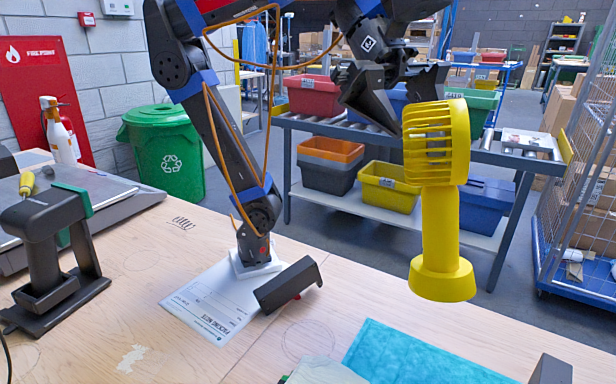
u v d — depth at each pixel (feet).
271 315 1.742
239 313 1.749
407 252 7.204
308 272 1.769
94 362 1.484
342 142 7.902
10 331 1.587
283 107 7.534
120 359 1.499
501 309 5.765
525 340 1.626
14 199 2.328
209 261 2.136
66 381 1.403
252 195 1.796
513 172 11.411
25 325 1.599
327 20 35.374
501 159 5.202
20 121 6.799
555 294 6.116
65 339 1.590
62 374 1.431
